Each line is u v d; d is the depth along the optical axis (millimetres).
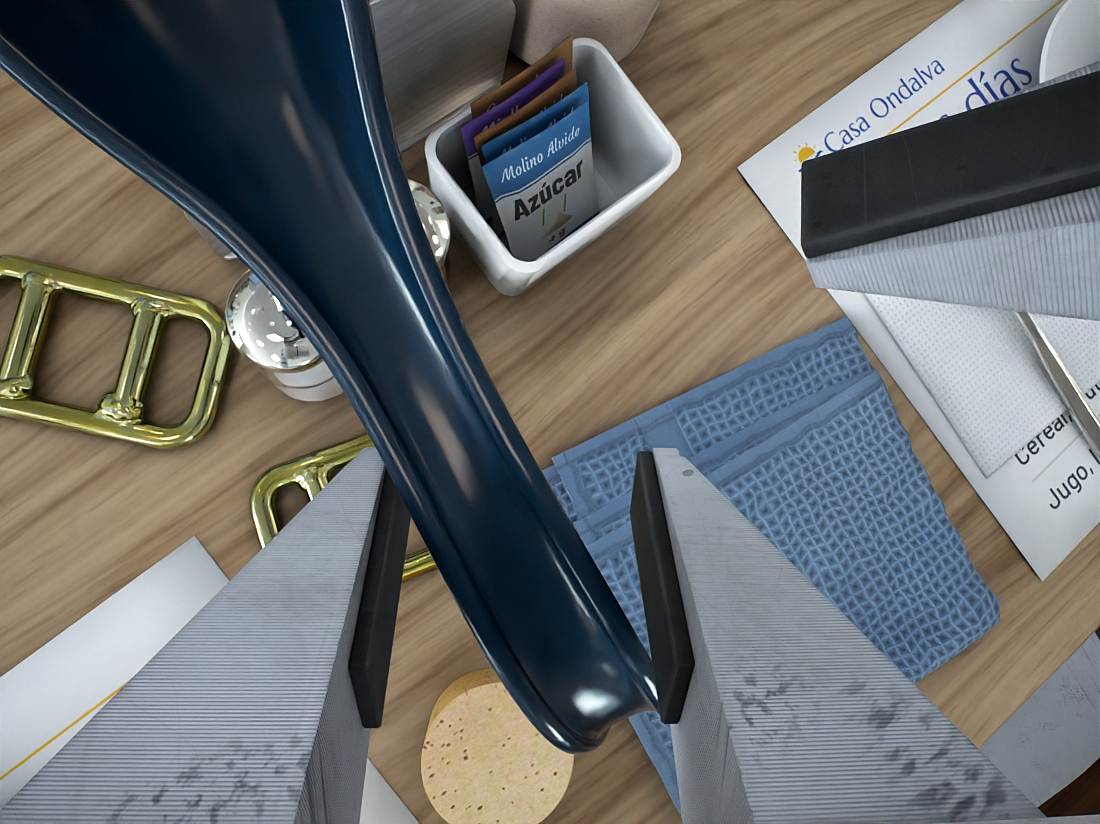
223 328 308
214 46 88
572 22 304
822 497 343
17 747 289
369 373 89
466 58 301
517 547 92
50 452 301
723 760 66
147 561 304
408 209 83
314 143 89
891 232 63
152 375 310
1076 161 56
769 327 359
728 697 67
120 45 83
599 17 301
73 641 296
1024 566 372
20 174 308
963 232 60
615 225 344
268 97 89
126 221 314
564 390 339
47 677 293
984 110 63
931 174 62
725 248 359
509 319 338
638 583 325
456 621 323
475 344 334
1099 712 933
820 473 344
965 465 370
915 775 61
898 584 346
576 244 295
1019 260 59
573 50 297
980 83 391
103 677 297
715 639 73
